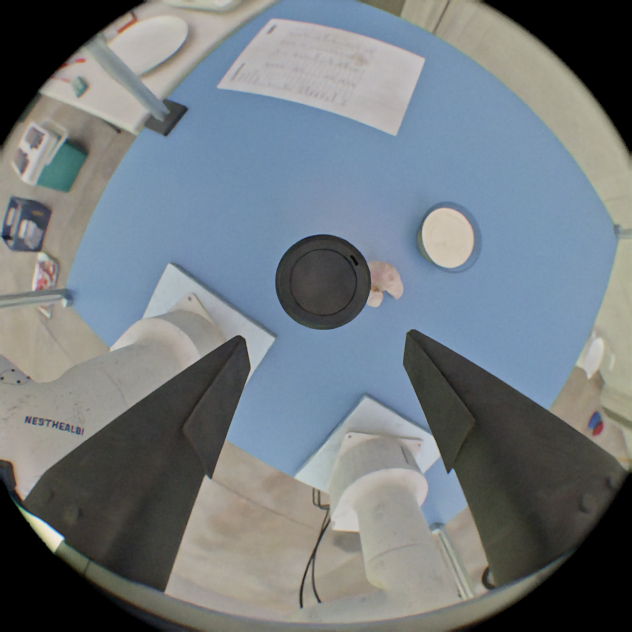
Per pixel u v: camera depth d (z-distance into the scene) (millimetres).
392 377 335
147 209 309
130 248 316
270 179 303
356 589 1506
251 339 318
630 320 610
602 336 912
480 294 319
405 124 288
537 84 320
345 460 315
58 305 1172
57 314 1180
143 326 241
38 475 59
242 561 1441
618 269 541
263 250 316
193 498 53
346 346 330
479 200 300
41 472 62
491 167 292
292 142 296
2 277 1151
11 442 55
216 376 80
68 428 90
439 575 123
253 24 257
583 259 305
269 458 356
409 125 288
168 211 309
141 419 55
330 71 276
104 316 331
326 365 334
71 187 1061
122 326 332
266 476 1284
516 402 53
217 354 94
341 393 339
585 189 284
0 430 53
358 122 290
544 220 299
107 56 121
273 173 302
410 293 320
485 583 1327
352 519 273
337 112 288
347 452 327
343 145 295
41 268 1101
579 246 302
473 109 278
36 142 633
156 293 312
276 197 306
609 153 287
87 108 348
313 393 340
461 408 58
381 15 249
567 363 332
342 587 1497
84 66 315
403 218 307
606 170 338
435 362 82
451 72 268
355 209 307
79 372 127
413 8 268
